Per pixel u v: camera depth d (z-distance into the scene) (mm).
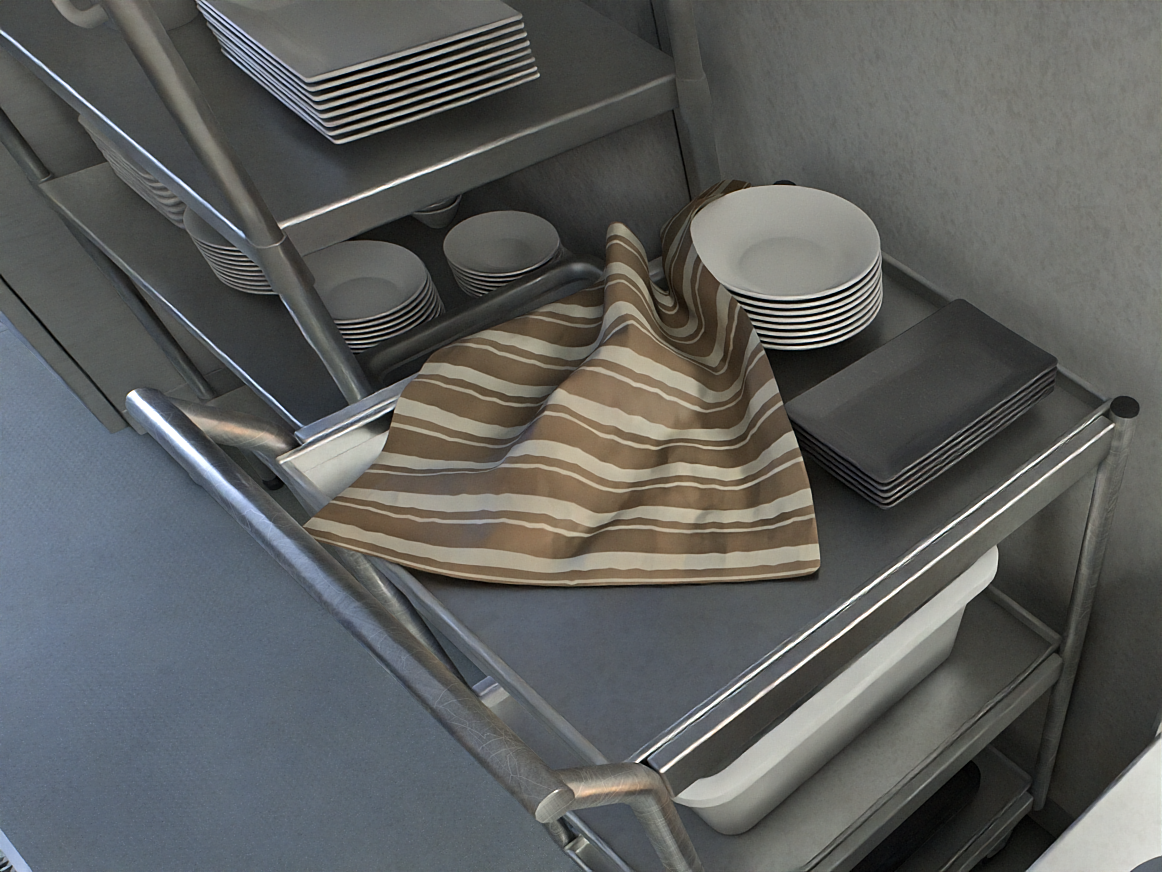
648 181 1161
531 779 525
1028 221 820
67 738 1504
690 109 941
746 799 911
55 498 1735
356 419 736
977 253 882
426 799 1510
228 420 677
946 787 1374
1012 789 1415
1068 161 757
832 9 816
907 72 806
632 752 632
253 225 728
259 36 779
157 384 1607
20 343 1918
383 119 802
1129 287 795
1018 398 789
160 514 1739
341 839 1464
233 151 695
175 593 1657
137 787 1474
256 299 1236
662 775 614
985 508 752
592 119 896
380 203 805
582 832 954
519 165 871
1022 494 764
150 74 640
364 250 1191
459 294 1278
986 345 824
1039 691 1107
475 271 1213
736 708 638
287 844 1452
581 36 948
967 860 1333
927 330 817
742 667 674
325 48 799
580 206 1307
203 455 618
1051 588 1141
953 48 762
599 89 903
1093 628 1136
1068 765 1393
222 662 1598
